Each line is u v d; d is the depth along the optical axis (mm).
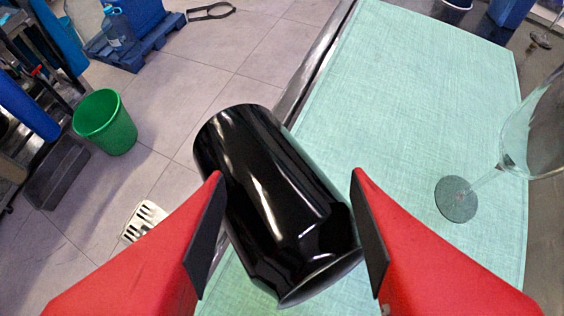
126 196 1126
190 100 1392
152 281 67
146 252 78
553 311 186
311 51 374
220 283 232
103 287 63
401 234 80
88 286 63
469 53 383
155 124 1323
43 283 905
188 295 78
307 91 346
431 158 289
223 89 1419
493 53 385
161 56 1597
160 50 1632
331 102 334
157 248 80
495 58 378
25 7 846
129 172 1188
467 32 414
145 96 1427
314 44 381
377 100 334
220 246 254
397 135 306
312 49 376
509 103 327
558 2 505
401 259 71
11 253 966
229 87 1425
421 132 307
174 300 67
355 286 226
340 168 288
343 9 431
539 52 393
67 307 55
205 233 98
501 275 214
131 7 1392
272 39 1618
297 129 315
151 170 1190
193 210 100
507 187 263
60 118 1259
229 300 224
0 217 1062
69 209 1092
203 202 105
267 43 1599
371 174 283
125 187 1149
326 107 330
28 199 1013
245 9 1815
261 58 1530
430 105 328
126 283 66
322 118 322
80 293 60
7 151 1164
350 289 225
